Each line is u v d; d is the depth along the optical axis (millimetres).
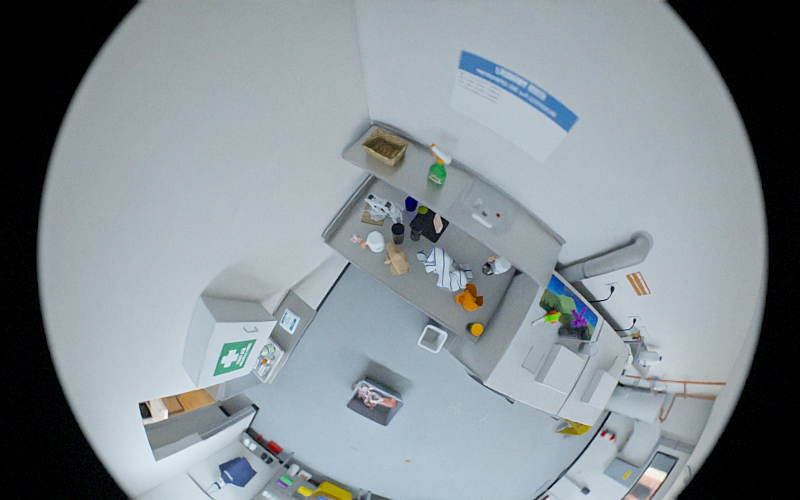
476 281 1457
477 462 1803
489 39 349
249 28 182
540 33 223
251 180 657
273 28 246
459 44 424
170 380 423
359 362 2169
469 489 1633
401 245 1506
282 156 734
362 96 884
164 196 302
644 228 430
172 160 275
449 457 1852
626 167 363
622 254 574
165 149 228
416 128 968
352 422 1988
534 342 964
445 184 1014
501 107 584
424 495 1630
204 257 590
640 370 746
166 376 396
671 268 338
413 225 1293
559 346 894
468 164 991
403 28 436
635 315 763
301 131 733
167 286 417
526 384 911
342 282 2356
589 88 273
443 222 1542
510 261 948
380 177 1031
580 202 674
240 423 1477
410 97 788
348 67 654
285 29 283
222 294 780
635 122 212
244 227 755
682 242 228
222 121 377
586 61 200
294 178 888
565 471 1407
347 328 2249
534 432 1876
